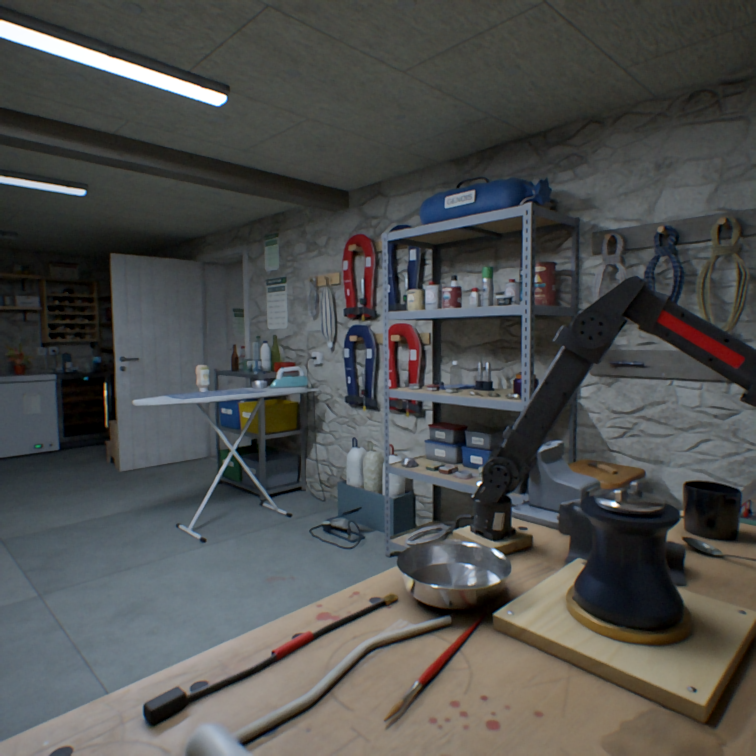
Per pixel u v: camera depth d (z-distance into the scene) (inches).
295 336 168.63
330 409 157.87
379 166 125.74
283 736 17.95
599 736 17.83
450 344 124.35
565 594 26.12
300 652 22.72
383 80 83.41
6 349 235.80
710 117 84.53
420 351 128.08
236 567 112.96
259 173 127.09
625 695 19.83
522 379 91.11
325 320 151.00
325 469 161.18
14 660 80.97
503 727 18.27
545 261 98.85
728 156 83.08
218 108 93.07
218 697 19.93
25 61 76.73
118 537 130.57
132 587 104.33
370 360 140.04
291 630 24.43
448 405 125.75
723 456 85.76
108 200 154.54
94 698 72.26
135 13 65.50
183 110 93.76
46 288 245.53
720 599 26.91
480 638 23.64
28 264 240.24
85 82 83.18
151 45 72.83
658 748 17.29
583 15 66.86
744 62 78.85
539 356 108.15
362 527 135.89
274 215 173.41
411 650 22.79
